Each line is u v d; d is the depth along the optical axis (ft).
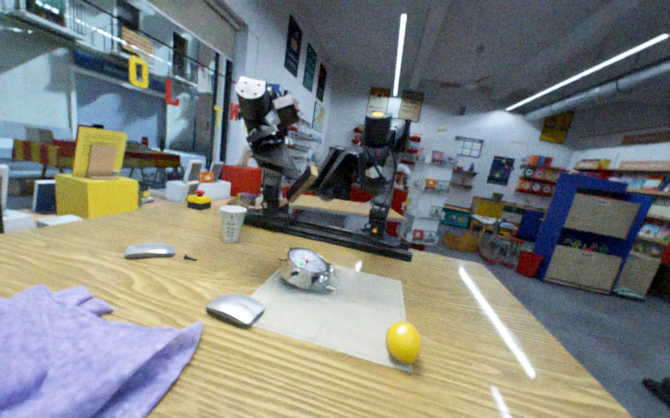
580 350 6.823
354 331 1.618
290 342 1.437
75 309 1.305
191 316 1.506
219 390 1.096
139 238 2.405
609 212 10.998
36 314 1.159
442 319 1.930
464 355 1.577
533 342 1.838
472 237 14.762
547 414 1.259
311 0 12.818
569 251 11.311
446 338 1.712
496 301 2.382
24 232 2.147
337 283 2.196
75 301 1.360
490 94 20.201
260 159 1.902
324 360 1.353
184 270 1.989
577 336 7.491
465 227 20.990
